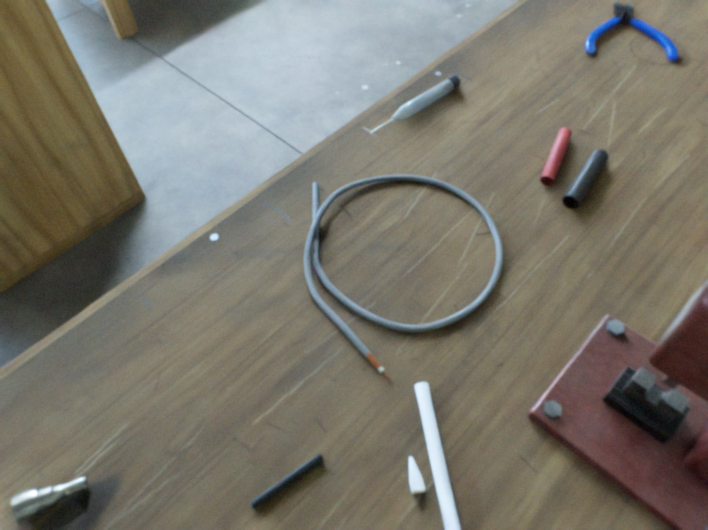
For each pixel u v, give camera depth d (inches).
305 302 19.30
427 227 21.10
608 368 17.01
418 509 15.25
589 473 15.67
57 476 16.07
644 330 18.26
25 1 48.23
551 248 20.34
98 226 67.83
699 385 12.49
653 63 26.63
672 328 12.43
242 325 18.84
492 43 28.00
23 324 60.42
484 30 28.70
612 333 17.60
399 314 18.90
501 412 16.78
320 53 88.30
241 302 19.38
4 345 58.96
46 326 60.18
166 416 17.03
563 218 21.16
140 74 86.50
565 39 28.01
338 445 16.35
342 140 24.11
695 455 14.56
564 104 25.06
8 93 51.46
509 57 27.27
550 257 20.11
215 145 76.37
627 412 15.84
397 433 16.50
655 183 22.07
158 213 69.33
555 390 16.64
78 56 89.88
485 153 23.37
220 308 19.26
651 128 23.96
